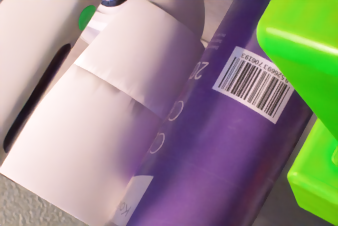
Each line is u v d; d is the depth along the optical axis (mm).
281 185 509
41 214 524
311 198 155
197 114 335
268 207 507
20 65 286
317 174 147
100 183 355
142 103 366
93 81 360
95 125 356
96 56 364
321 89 83
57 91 359
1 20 291
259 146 332
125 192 344
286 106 336
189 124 335
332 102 86
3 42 288
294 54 79
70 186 349
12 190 526
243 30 341
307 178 147
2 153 288
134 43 367
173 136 337
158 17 373
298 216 507
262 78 333
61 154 350
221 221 328
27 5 290
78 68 362
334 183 146
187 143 332
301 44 78
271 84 333
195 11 390
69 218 524
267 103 332
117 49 365
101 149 355
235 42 341
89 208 352
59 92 359
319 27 77
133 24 369
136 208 331
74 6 291
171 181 328
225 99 333
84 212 351
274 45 80
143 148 368
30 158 349
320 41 77
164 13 374
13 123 287
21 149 351
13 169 348
